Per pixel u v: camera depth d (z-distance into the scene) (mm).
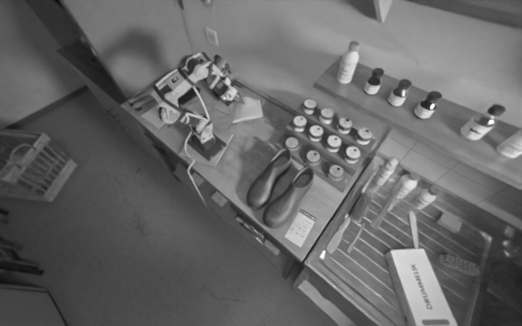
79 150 2330
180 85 847
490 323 978
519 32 577
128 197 2033
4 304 1285
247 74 1387
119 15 1168
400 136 957
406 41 735
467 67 679
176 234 1846
